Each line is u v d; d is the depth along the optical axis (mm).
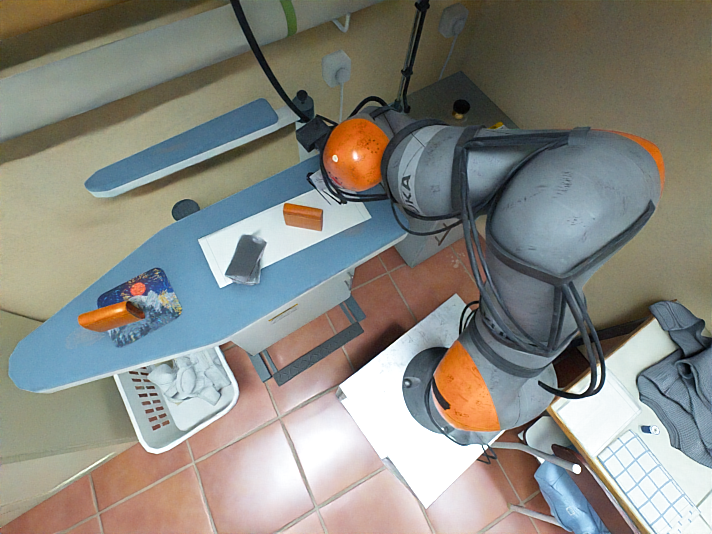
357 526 1548
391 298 1950
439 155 469
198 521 1524
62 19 611
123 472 1577
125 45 704
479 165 455
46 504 1517
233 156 1221
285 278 1012
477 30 1389
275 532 1526
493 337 523
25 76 659
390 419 987
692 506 970
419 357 1018
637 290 1357
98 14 702
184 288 985
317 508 1567
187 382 1562
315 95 1204
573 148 354
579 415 1051
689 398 1062
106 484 1556
